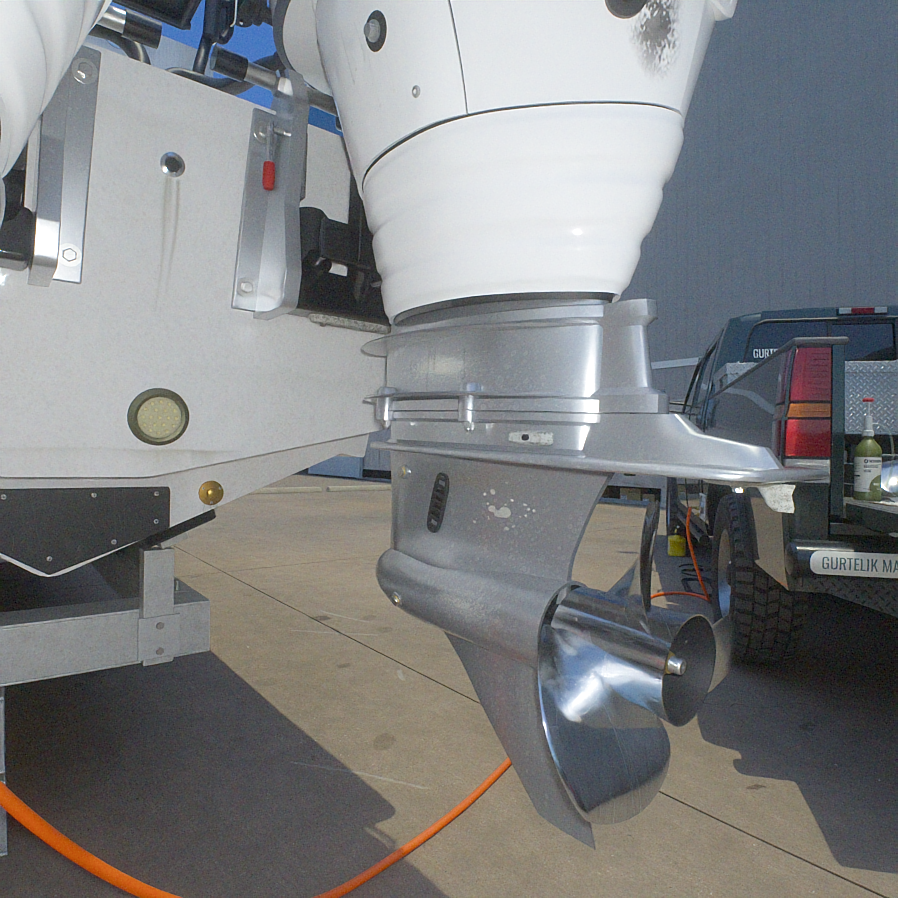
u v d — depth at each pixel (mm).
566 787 597
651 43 653
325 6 829
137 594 2087
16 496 1129
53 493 1170
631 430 709
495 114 704
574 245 724
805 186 9913
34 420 987
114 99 956
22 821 851
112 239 1001
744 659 2809
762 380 2353
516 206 727
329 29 838
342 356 1326
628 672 656
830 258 9606
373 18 747
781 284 10211
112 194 986
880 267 9036
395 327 1018
